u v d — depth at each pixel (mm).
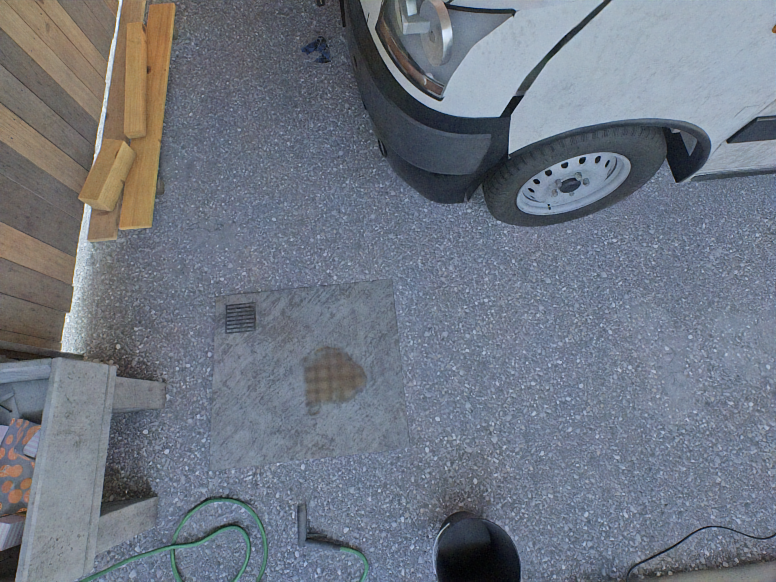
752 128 1213
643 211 1928
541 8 835
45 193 1652
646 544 1482
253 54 2251
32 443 1148
